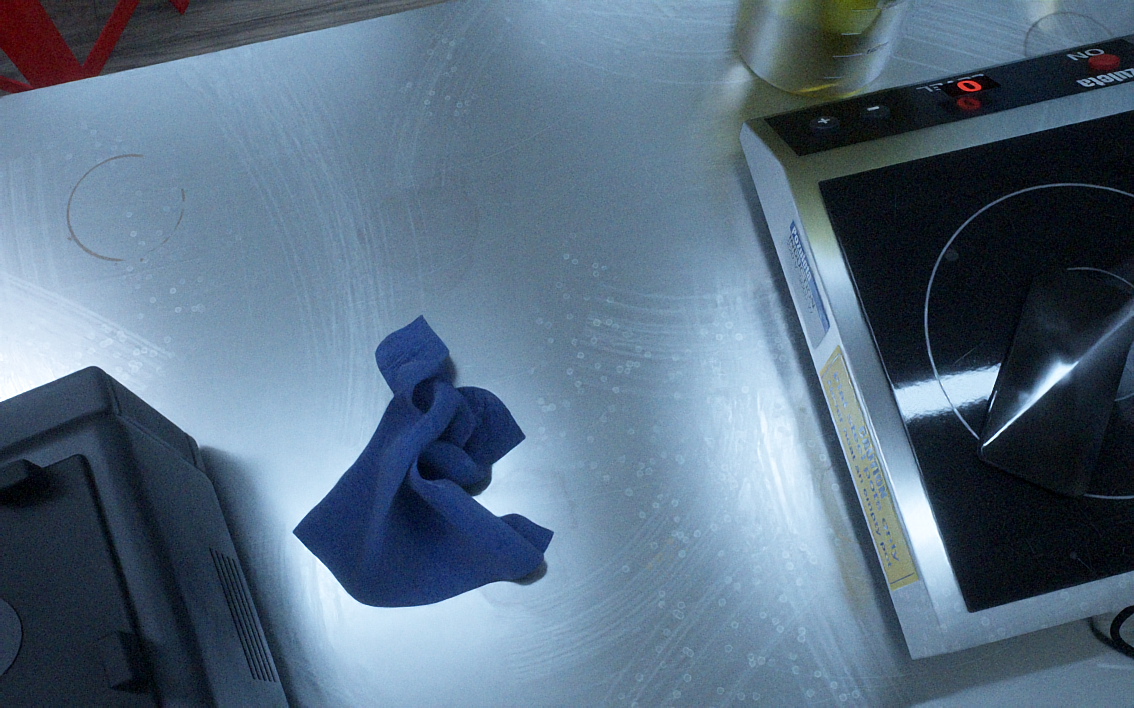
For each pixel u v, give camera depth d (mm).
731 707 793
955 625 709
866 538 830
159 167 932
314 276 900
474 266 901
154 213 918
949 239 789
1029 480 728
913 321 770
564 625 812
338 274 900
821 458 850
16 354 880
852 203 798
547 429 858
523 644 808
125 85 957
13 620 607
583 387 869
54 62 1657
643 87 953
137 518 635
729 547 829
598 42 967
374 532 789
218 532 776
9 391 871
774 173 835
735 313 887
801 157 818
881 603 815
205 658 626
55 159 934
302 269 902
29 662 602
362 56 964
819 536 831
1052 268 771
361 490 841
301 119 945
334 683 800
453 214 916
